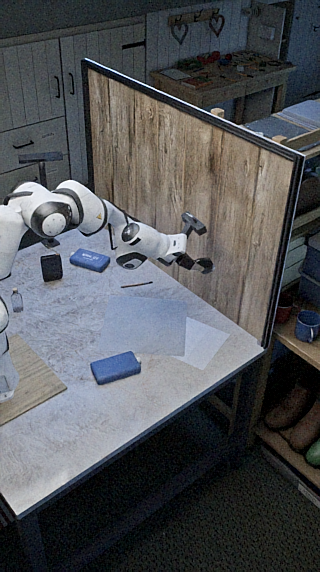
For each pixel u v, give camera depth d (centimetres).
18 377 184.7
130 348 198.9
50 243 246.8
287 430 242.6
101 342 200.8
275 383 270.7
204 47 450.3
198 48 446.7
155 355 196.7
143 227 177.6
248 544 217.7
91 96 226.3
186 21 423.8
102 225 168.3
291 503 231.8
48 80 374.2
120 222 186.1
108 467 242.6
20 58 354.3
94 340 201.7
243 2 454.1
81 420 173.7
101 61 393.5
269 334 197.2
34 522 157.9
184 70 430.5
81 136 413.1
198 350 199.2
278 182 167.8
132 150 218.9
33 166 398.8
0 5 289.4
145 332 205.5
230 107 504.3
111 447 166.3
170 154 201.9
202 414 266.7
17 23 326.1
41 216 149.1
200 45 446.5
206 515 226.6
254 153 170.7
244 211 183.9
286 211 167.2
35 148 392.8
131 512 202.8
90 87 224.4
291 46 516.8
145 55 418.1
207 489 235.7
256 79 424.3
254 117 503.4
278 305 211.1
